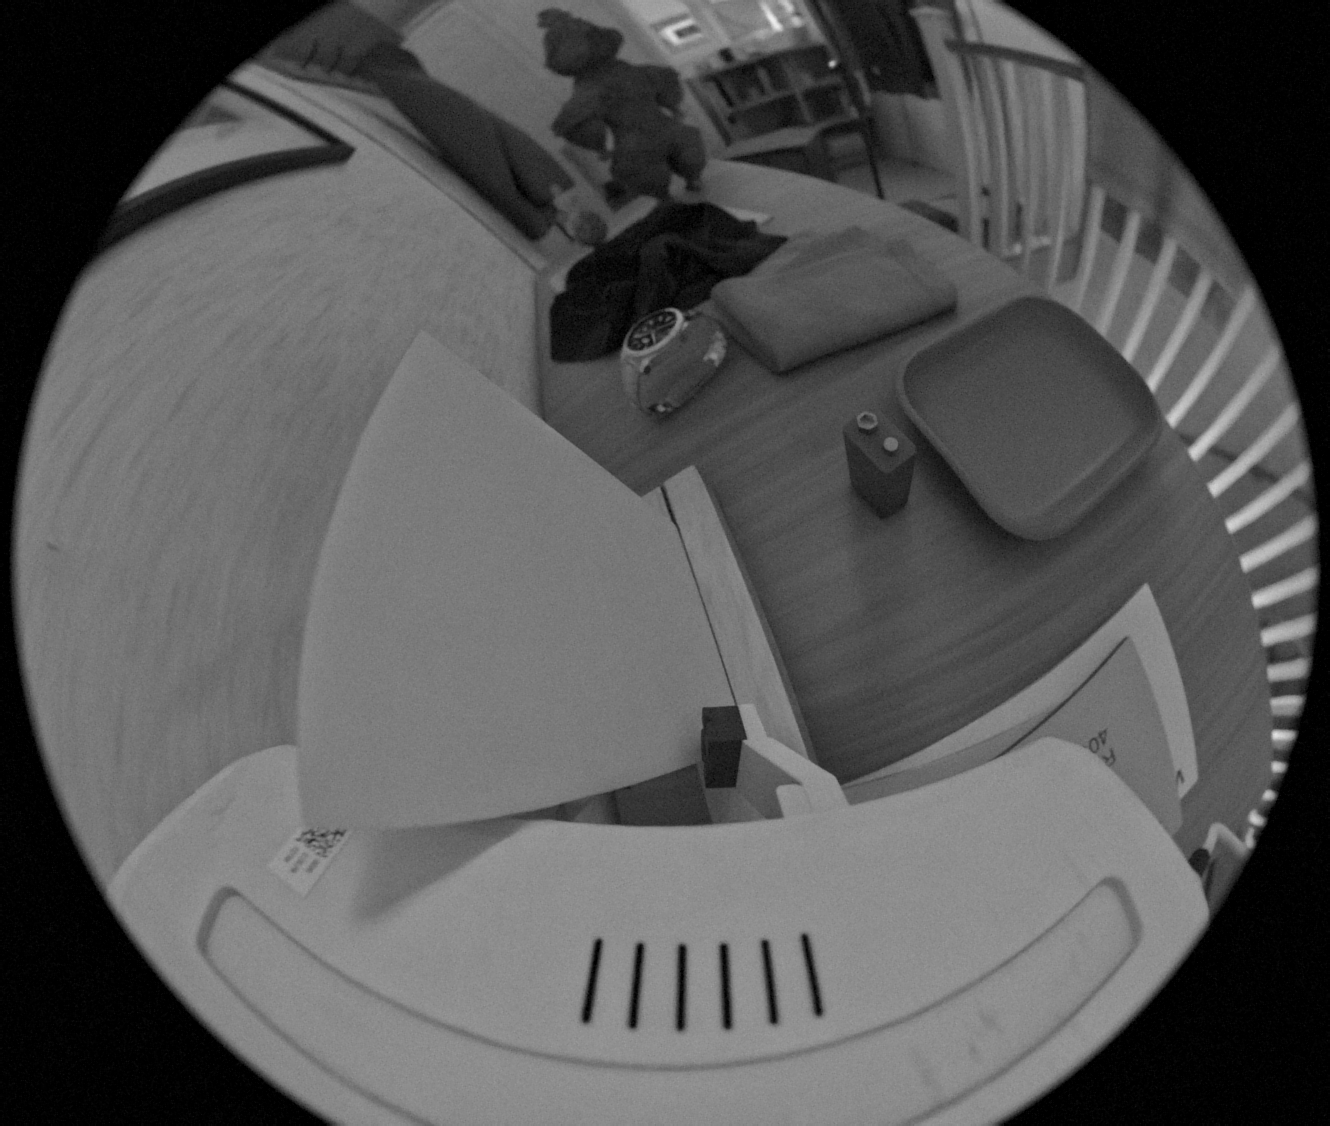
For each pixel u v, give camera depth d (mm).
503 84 505
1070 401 94
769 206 250
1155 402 51
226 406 72
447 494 62
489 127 340
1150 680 52
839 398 170
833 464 163
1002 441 115
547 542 84
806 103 900
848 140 1053
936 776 99
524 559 74
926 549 132
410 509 53
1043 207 414
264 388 93
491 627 59
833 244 173
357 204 162
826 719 136
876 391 159
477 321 301
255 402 88
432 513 57
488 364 290
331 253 136
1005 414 116
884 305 151
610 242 283
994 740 91
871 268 156
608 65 142
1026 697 90
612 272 283
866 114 833
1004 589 109
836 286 162
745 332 200
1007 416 115
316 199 112
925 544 132
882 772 114
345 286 149
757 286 188
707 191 323
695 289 252
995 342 119
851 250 170
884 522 144
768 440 185
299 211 98
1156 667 51
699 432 211
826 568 154
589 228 375
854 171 1228
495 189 488
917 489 139
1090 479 85
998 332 116
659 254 232
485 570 63
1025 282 112
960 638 115
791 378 188
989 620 110
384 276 189
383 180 204
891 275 151
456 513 62
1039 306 96
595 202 1219
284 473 101
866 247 157
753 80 808
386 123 223
